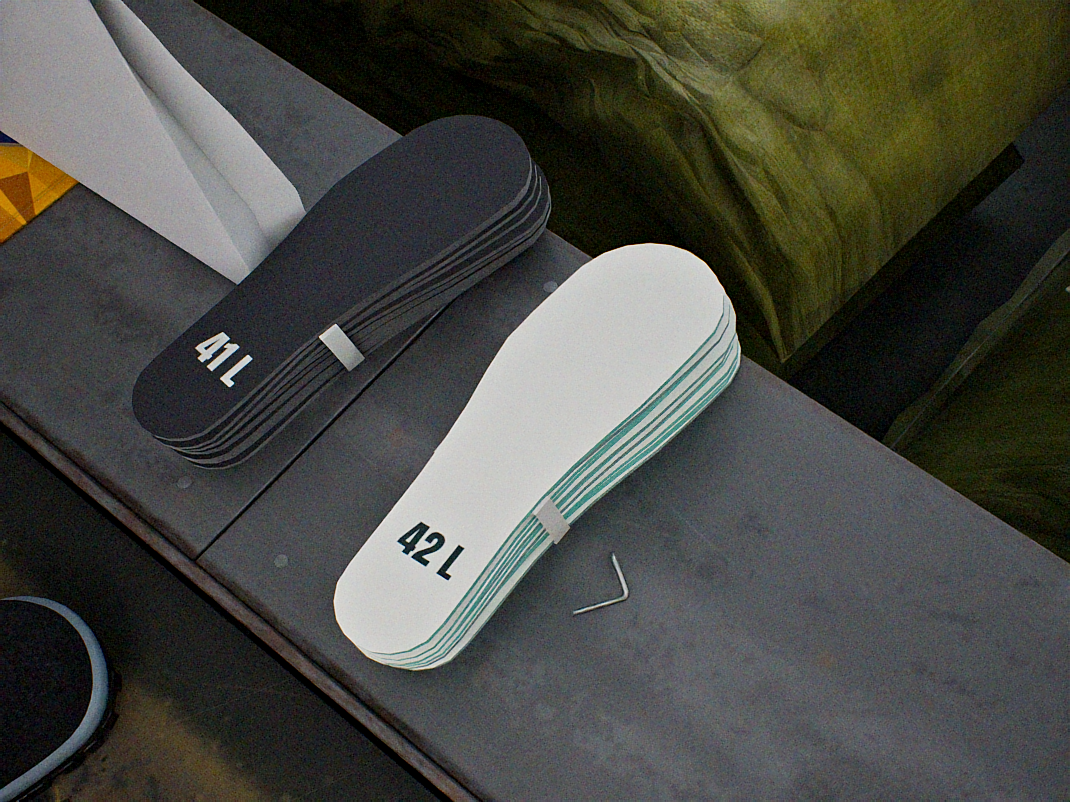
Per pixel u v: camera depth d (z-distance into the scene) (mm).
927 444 1427
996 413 1381
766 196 1128
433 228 846
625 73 1165
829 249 1181
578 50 1179
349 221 857
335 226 857
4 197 976
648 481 832
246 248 860
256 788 809
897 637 778
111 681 818
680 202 1161
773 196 1129
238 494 873
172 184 814
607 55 1163
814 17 1108
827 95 1139
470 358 878
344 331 854
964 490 1363
